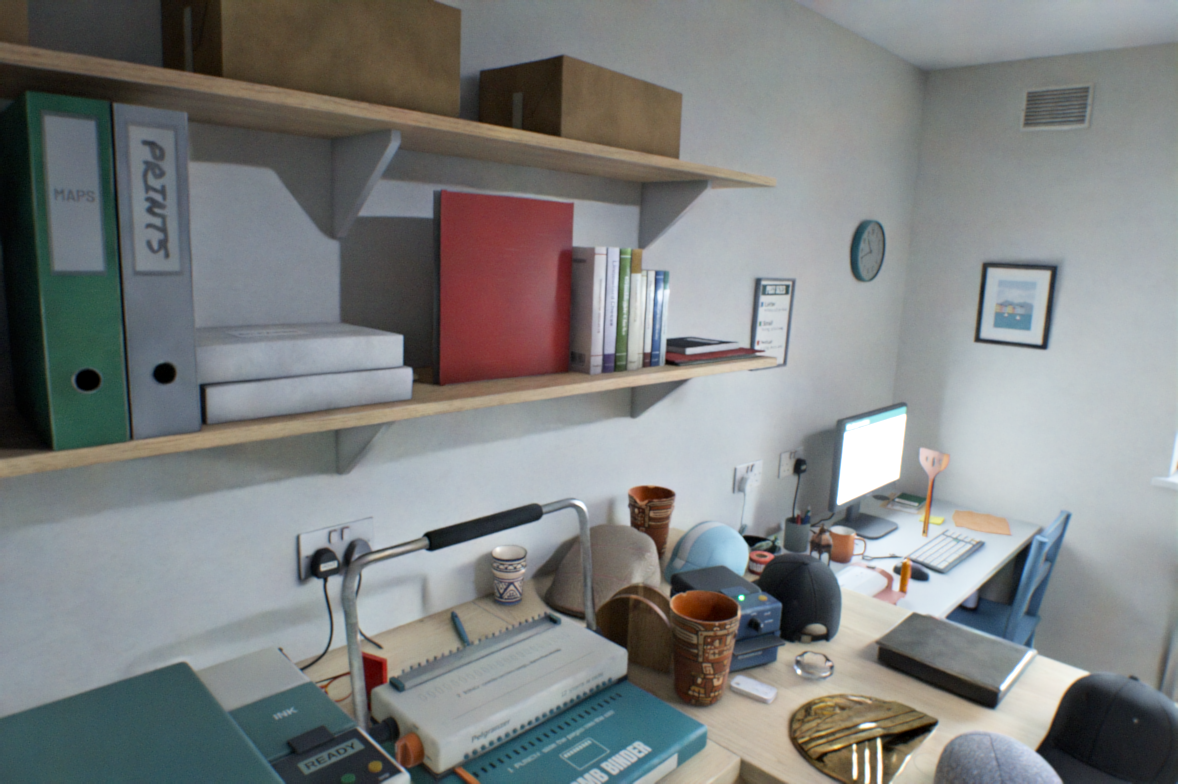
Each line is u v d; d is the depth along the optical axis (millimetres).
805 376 2519
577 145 1295
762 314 2249
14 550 1013
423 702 1076
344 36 996
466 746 1018
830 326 2592
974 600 2629
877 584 2010
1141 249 2415
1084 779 1042
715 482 2228
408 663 1357
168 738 795
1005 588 2823
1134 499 2497
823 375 2610
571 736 1099
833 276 2554
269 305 1218
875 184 2677
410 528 1481
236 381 959
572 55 1591
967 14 2179
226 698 912
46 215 747
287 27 938
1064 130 2537
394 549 1055
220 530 1215
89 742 780
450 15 1110
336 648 1396
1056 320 2616
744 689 1298
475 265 1260
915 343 2981
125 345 826
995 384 2782
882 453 2618
